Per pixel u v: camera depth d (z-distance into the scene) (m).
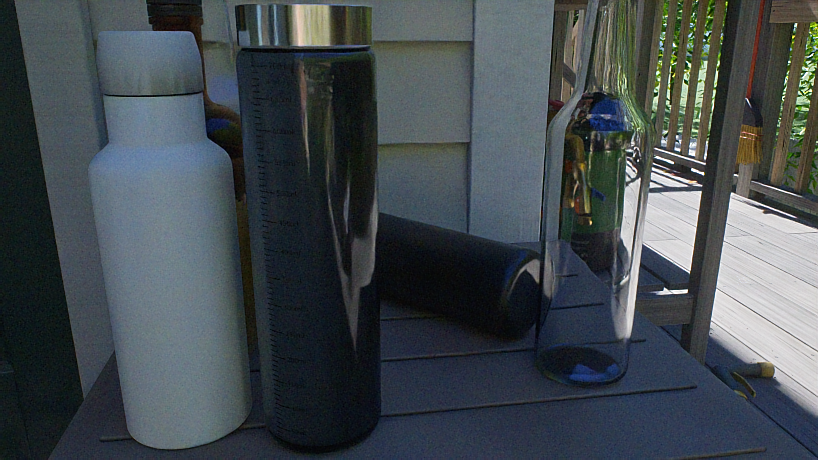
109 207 0.315
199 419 0.352
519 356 0.462
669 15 3.383
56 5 0.615
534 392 0.415
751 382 1.313
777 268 1.961
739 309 1.665
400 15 0.700
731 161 1.154
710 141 1.169
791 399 1.252
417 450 0.357
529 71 0.735
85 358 0.725
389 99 0.728
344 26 0.290
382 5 0.695
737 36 1.085
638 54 3.668
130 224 0.314
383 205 0.763
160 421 0.348
